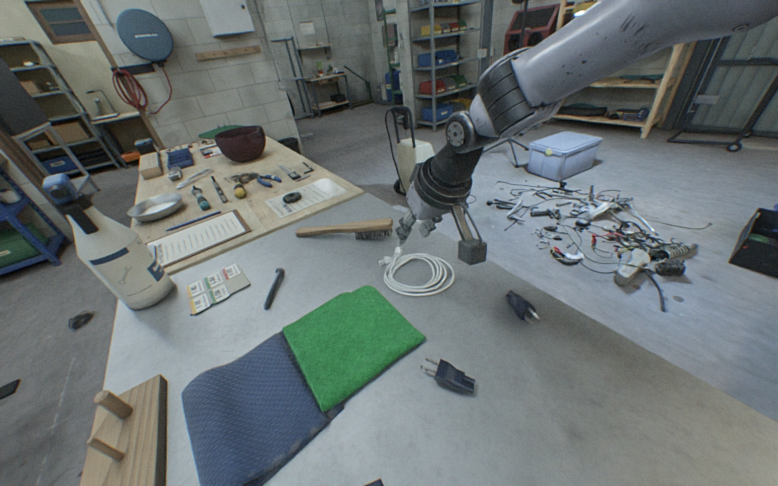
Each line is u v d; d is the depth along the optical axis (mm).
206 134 1189
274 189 923
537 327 395
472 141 251
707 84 2867
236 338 443
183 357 426
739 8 108
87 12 2195
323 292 504
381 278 515
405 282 499
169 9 2443
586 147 2404
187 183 1059
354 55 6572
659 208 1998
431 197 320
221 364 408
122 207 3258
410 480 275
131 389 373
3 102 2650
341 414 333
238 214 797
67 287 2085
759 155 2446
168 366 416
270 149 1332
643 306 1369
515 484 264
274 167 1108
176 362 420
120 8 2283
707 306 1328
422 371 363
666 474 257
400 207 2464
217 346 435
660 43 137
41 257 2275
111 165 4902
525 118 204
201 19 2584
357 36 6442
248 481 273
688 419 288
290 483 285
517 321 407
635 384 321
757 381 1051
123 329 489
